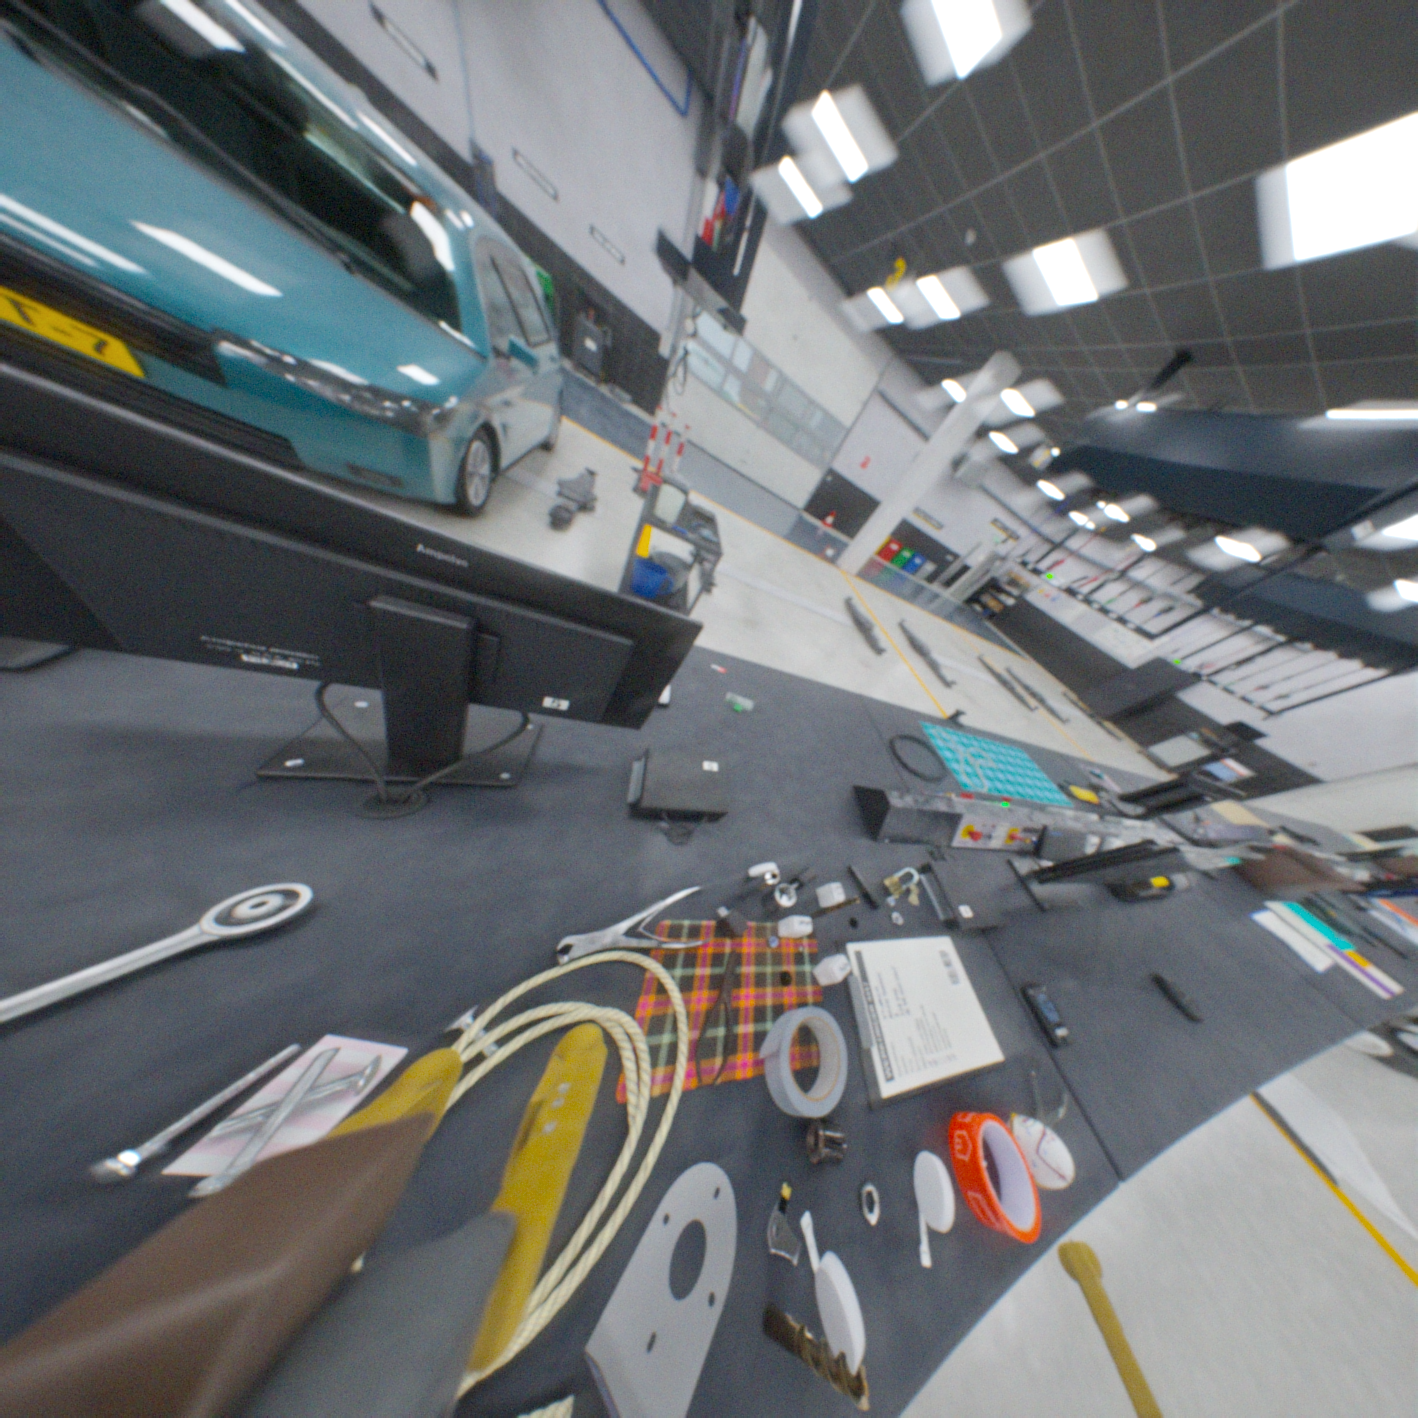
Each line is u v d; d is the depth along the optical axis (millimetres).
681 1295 456
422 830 583
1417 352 3210
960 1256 581
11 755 508
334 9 6650
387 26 6705
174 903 468
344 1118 425
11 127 1802
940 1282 557
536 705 618
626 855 685
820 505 11414
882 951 801
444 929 523
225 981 446
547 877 608
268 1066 420
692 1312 454
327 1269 103
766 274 8149
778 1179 529
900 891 928
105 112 2048
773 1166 532
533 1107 170
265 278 1992
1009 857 1310
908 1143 619
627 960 584
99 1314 92
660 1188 480
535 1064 487
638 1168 480
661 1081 523
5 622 469
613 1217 453
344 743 613
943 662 6719
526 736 748
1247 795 8404
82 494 372
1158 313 3990
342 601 450
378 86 6903
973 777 1635
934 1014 766
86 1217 376
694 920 665
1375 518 2838
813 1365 422
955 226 4858
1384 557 5555
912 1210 579
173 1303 91
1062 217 3886
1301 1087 2791
